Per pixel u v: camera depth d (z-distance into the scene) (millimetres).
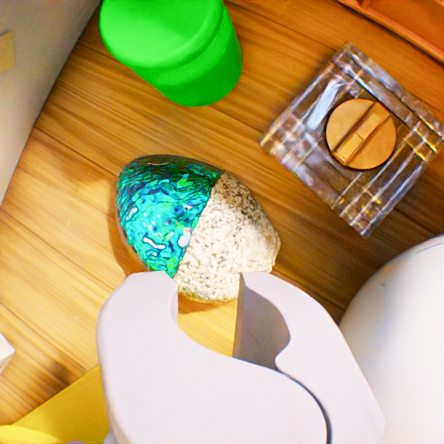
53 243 337
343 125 243
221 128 305
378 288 183
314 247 298
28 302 347
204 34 199
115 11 203
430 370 122
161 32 200
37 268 342
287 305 132
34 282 344
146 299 132
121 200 299
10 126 304
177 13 197
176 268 280
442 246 168
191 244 271
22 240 344
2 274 351
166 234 277
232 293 285
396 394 128
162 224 277
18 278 347
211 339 317
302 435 77
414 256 180
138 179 294
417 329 136
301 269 301
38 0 249
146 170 296
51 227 337
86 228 330
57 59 312
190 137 310
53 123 330
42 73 305
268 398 88
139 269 324
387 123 238
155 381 90
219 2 198
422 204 282
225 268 273
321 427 79
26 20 252
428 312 136
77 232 332
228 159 305
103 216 327
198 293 282
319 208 296
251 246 276
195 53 205
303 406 85
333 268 297
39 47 283
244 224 278
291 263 302
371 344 152
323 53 287
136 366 95
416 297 147
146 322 115
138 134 317
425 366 124
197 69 233
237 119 302
